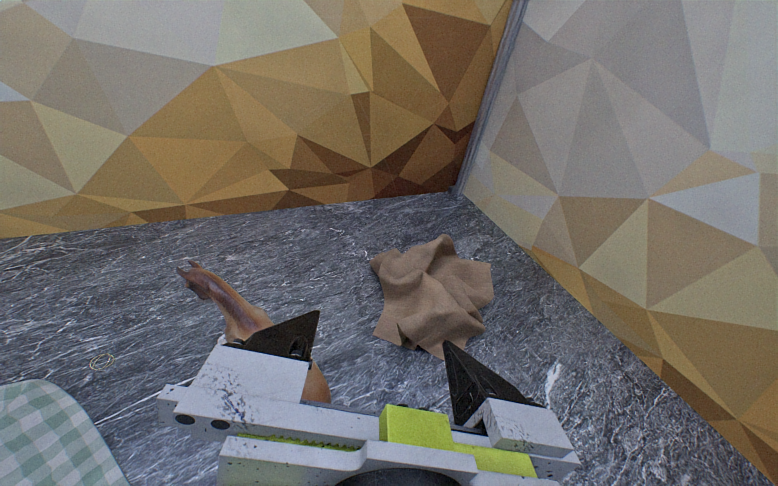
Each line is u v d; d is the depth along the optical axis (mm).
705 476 314
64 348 337
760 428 319
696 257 345
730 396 337
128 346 347
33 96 363
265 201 575
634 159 387
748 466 327
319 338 385
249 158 509
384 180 648
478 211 686
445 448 108
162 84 401
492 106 602
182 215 532
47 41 338
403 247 551
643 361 417
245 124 471
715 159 317
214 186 519
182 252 474
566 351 415
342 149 562
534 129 520
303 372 127
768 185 286
